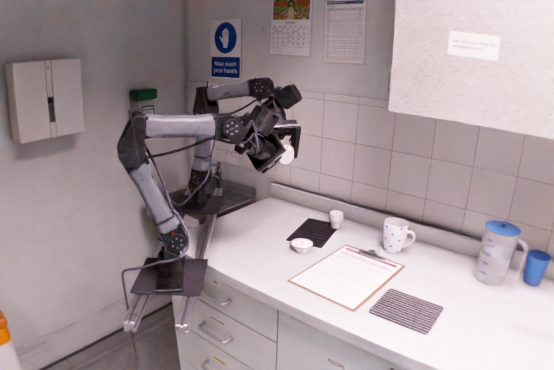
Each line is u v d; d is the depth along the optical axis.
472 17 0.883
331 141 1.575
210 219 1.478
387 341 0.889
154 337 2.144
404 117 1.362
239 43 1.746
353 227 1.505
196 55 1.942
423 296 1.065
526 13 0.800
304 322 1.015
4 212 1.432
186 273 1.092
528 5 0.791
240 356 1.268
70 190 1.660
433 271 1.195
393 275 1.169
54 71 1.371
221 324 1.286
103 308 1.922
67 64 1.405
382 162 1.458
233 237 1.400
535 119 0.851
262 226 1.495
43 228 1.587
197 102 1.412
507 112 0.891
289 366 1.128
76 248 1.739
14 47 1.319
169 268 1.042
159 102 1.941
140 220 2.009
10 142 1.398
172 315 2.333
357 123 1.484
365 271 1.189
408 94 1.044
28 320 1.591
